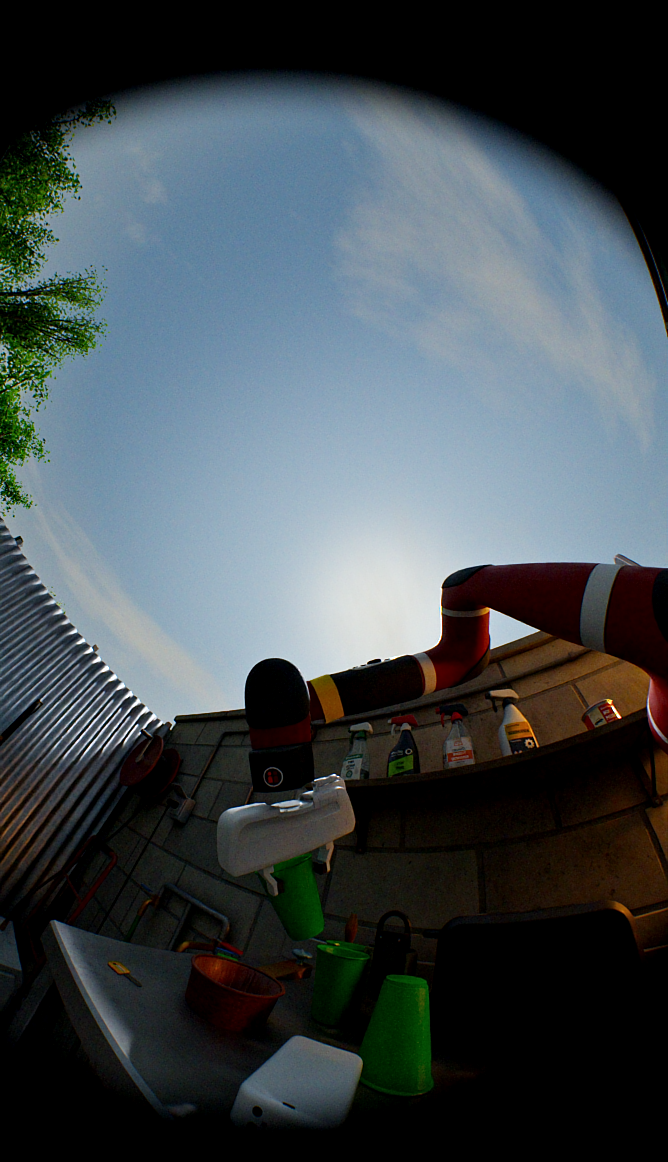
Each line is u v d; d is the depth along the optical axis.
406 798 0.530
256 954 0.346
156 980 0.120
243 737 1.242
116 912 0.547
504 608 0.301
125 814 1.088
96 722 1.225
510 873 0.269
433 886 0.345
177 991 0.113
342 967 0.158
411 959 0.156
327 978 0.149
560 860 0.219
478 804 0.445
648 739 0.196
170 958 0.181
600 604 0.153
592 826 0.219
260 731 0.305
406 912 0.323
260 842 0.224
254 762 0.267
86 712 1.202
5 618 0.982
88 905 0.590
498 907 0.228
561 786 0.331
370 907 0.371
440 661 0.434
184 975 0.150
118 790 1.145
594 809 0.238
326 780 0.322
